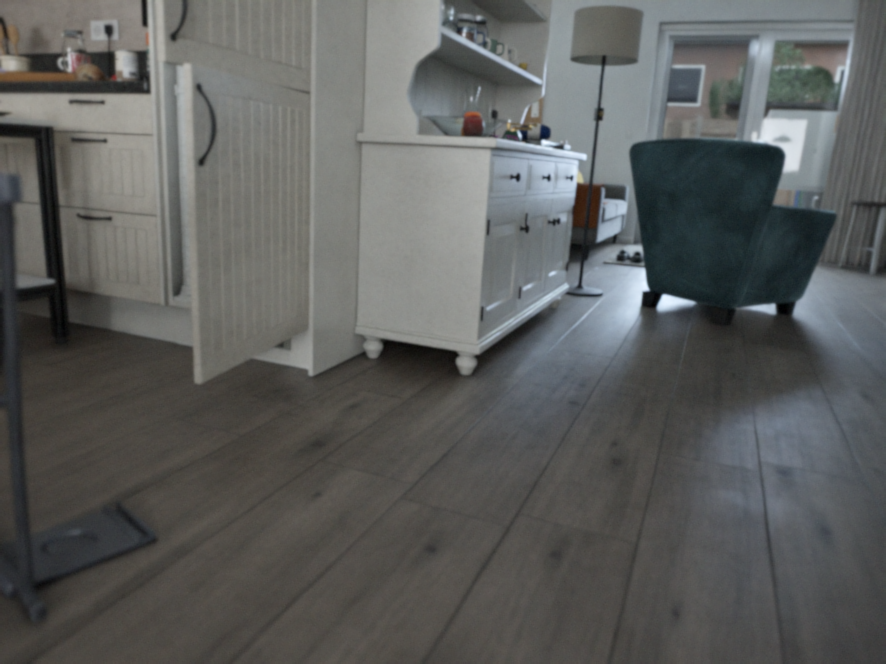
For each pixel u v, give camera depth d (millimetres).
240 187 1629
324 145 2011
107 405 1808
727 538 1314
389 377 2181
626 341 2827
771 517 1406
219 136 1518
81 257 2438
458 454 1631
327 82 1976
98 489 1363
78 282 2472
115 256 2369
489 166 2053
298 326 2039
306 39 1879
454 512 1358
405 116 2135
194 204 1458
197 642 954
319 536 1243
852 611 1104
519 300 2620
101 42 2952
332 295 2183
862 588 1170
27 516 949
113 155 2274
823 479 1602
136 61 2282
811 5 5785
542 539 1276
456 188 2109
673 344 2821
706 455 1706
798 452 1756
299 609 1038
